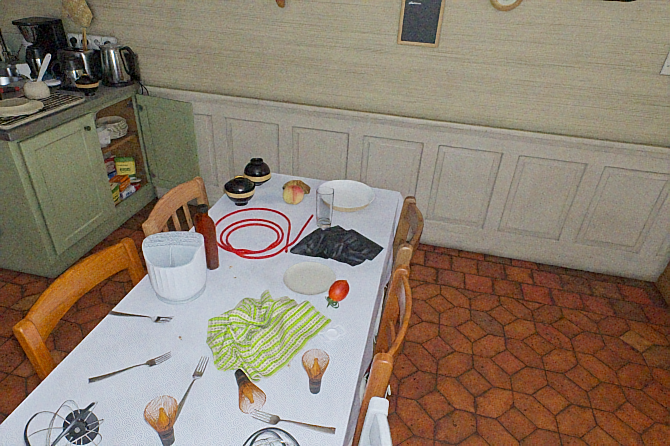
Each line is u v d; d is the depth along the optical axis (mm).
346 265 1465
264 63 2642
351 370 1097
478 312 2434
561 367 2133
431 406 1913
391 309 1277
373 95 2589
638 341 2308
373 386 968
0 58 3172
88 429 900
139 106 2912
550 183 2592
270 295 1250
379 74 2522
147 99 2864
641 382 2082
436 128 2570
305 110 2695
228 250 1492
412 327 2311
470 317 2401
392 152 2718
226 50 2655
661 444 1817
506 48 2310
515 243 2833
